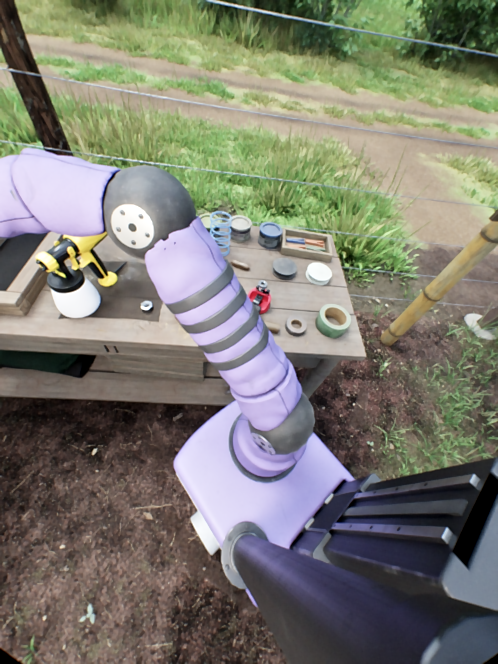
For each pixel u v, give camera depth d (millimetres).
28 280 772
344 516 439
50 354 1207
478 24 8218
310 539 463
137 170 266
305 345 831
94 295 783
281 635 157
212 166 3154
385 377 1727
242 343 339
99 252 949
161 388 1280
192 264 291
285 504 544
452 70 8494
